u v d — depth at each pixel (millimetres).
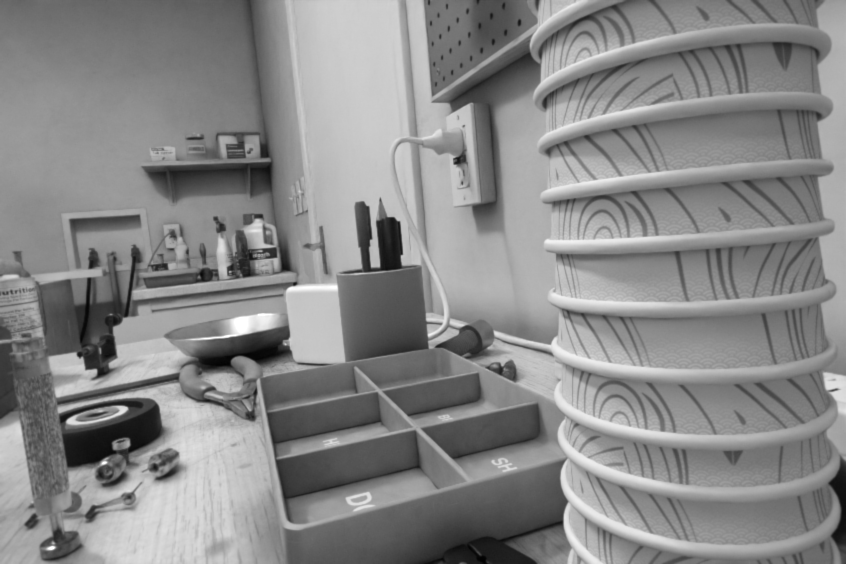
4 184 2353
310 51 1511
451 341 500
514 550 190
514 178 594
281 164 2318
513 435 299
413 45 814
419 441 274
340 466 266
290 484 258
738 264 132
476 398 377
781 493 134
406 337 449
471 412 357
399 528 196
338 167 1363
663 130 132
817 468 141
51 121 2404
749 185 130
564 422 190
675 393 139
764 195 130
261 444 341
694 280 133
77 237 2541
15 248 2380
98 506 269
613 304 143
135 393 496
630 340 143
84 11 2427
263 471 300
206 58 2624
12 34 2333
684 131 131
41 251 2417
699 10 126
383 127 997
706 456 138
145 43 2523
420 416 358
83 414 365
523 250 594
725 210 130
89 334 2505
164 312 2087
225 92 2665
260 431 365
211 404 439
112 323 630
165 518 256
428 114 792
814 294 133
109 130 2489
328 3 1263
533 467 215
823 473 140
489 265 671
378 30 959
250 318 692
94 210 2484
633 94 134
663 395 140
